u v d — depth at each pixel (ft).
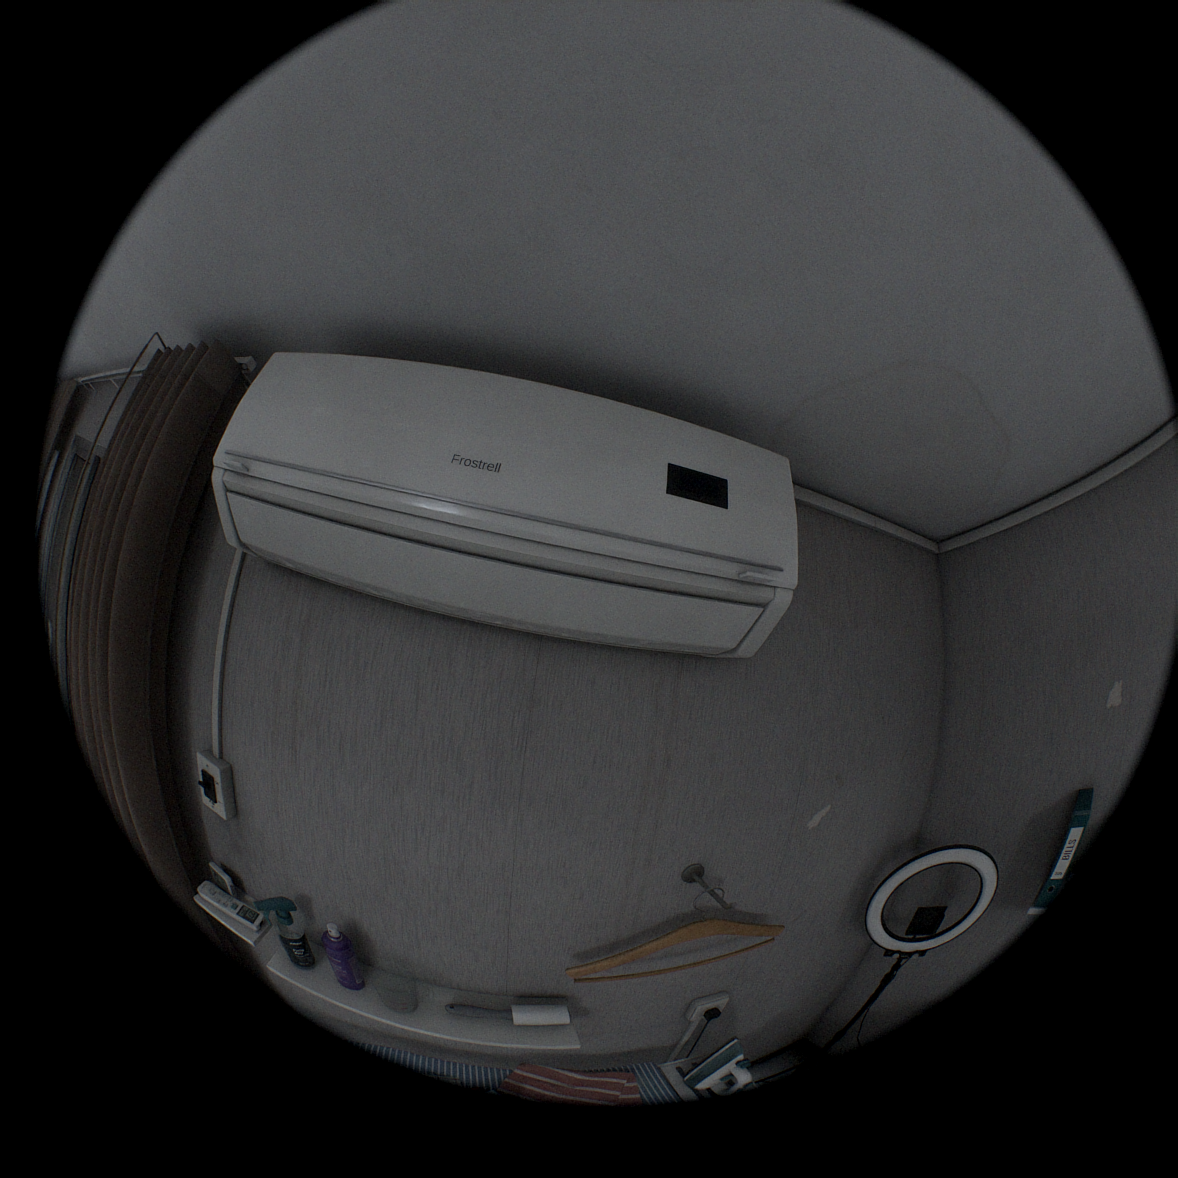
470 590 1.182
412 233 0.894
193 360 0.801
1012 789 0.967
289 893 0.594
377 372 1.125
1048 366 0.640
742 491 1.354
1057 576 1.253
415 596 1.196
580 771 1.437
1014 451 1.262
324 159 0.445
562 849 1.263
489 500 1.092
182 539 0.963
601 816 1.374
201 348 0.830
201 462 1.049
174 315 0.709
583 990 0.822
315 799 0.984
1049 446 1.034
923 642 2.315
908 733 1.979
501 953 0.882
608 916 1.136
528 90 0.419
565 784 1.397
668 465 1.294
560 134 0.583
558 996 0.763
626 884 1.243
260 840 0.697
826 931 1.192
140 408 0.586
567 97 0.454
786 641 1.936
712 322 1.262
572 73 0.370
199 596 1.056
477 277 1.136
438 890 0.993
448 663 1.455
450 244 0.971
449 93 0.375
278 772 0.954
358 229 0.811
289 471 0.918
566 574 1.190
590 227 0.925
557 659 1.595
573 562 1.139
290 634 1.241
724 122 0.488
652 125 0.540
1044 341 0.559
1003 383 0.919
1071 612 1.029
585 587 1.195
